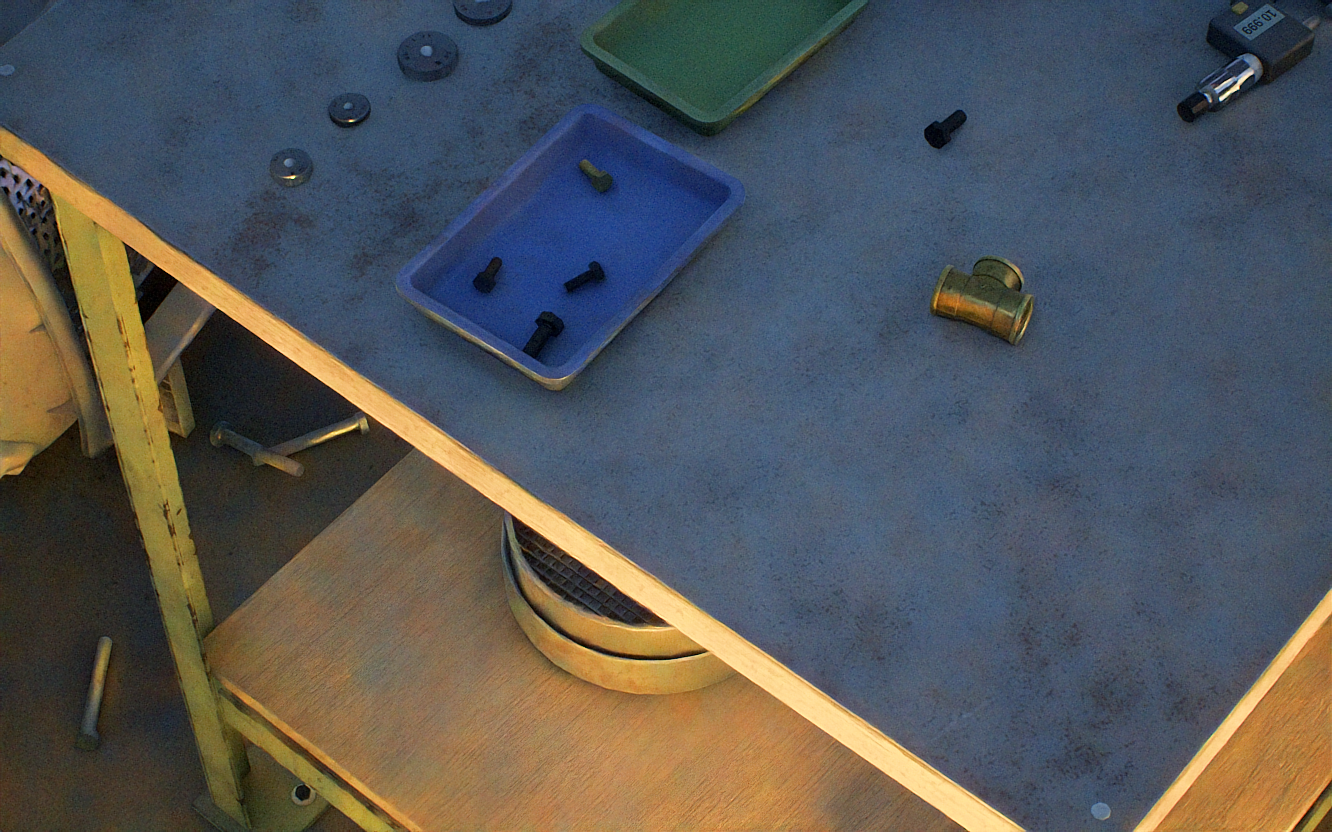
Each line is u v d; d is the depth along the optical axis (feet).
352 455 7.517
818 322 4.461
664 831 5.998
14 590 7.253
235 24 4.896
